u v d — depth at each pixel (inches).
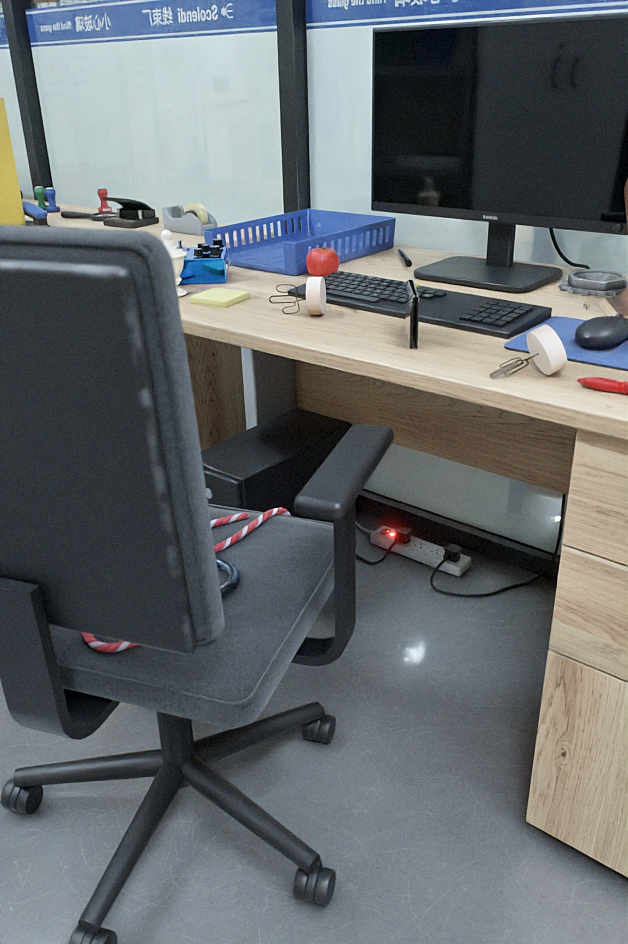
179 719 48.70
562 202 54.86
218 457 66.92
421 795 53.59
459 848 49.88
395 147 61.37
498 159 56.62
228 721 36.14
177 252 56.22
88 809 53.21
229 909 46.61
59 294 25.47
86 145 97.54
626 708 42.28
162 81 86.03
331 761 56.41
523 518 76.80
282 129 76.16
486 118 56.11
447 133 58.32
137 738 58.80
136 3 84.42
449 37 55.73
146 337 26.40
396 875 48.32
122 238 25.14
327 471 37.27
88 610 32.98
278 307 54.25
